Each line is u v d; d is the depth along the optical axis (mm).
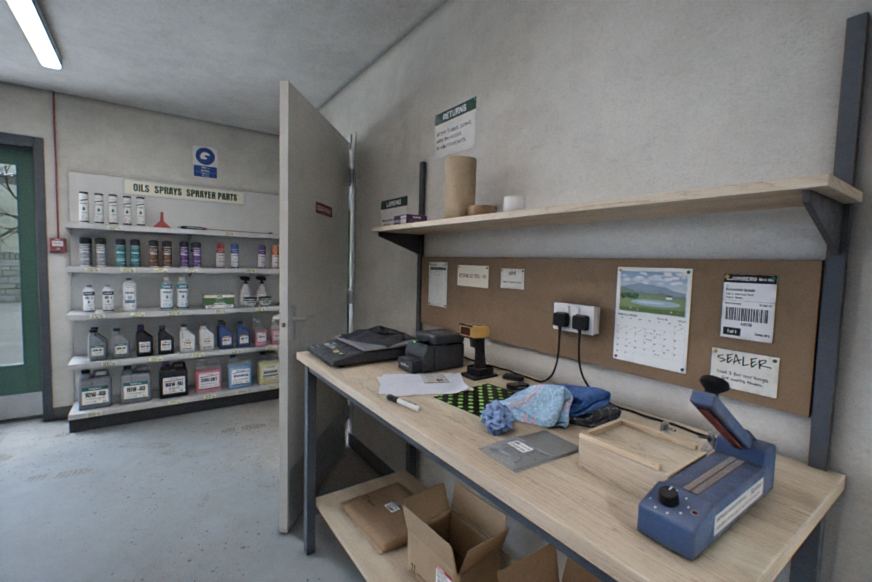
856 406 806
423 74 2029
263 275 3951
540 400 1083
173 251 3514
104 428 3037
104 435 2921
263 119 3524
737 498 636
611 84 1216
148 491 2245
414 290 2129
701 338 1014
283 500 1913
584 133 1293
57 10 2013
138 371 3258
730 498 620
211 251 3680
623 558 566
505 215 1205
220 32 2172
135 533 1904
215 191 3660
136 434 2950
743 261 940
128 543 1837
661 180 1103
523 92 1498
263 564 1733
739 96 955
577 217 1139
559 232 1377
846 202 782
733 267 956
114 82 2842
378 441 2492
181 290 3324
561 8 1356
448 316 1864
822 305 827
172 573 1671
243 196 3796
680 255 1067
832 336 816
